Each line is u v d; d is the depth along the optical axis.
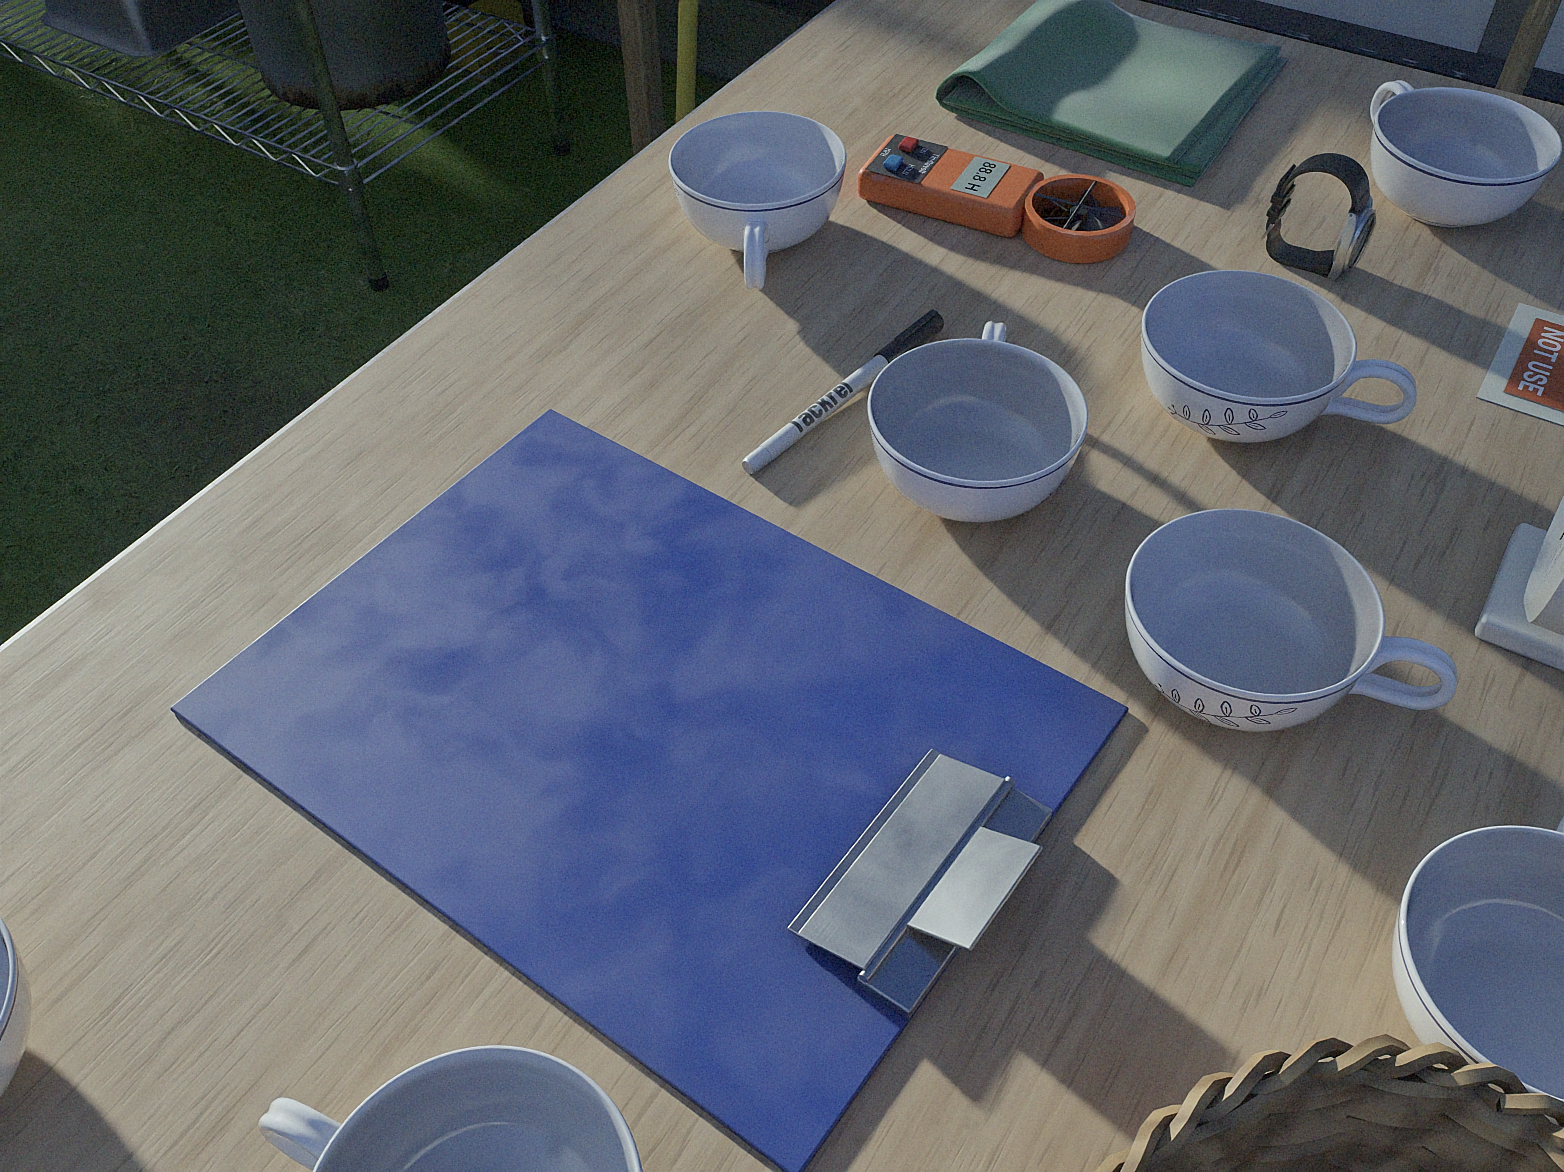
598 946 0.494
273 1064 0.471
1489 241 0.779
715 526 0.634
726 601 0.603
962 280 0.762
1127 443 0.672
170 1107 0.461
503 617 0.599
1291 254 0.768
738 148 0.808
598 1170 0.432
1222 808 0.532
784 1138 0.448
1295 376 0.686
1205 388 0.628
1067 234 0.758
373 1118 0.419
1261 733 0.555
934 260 0.775
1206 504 0.643
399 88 2.000
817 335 0.732
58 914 0.510
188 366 1.929
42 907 0.512
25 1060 0.473
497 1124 0.443
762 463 0.659
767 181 0.814
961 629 0.590
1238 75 0.884
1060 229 0.760
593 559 0.621
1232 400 0.626
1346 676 0.544
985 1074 0.464
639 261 0.780
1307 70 0.911
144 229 2.158
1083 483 0.653
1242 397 0.623
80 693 0.579
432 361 0.723
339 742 0.556
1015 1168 0.443
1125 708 0.561
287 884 0.517
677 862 0.517
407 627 0.596
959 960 0.492
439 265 2.080
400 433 0.685
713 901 0.506
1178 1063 0.465
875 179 0.801
